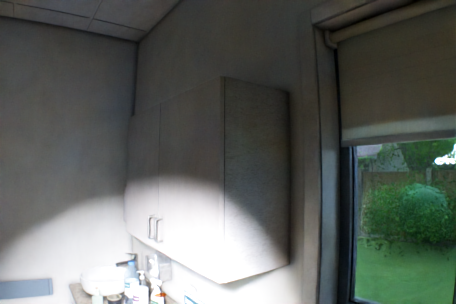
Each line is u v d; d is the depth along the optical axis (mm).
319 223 955
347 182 1011
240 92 965
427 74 777
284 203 1053
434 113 758
